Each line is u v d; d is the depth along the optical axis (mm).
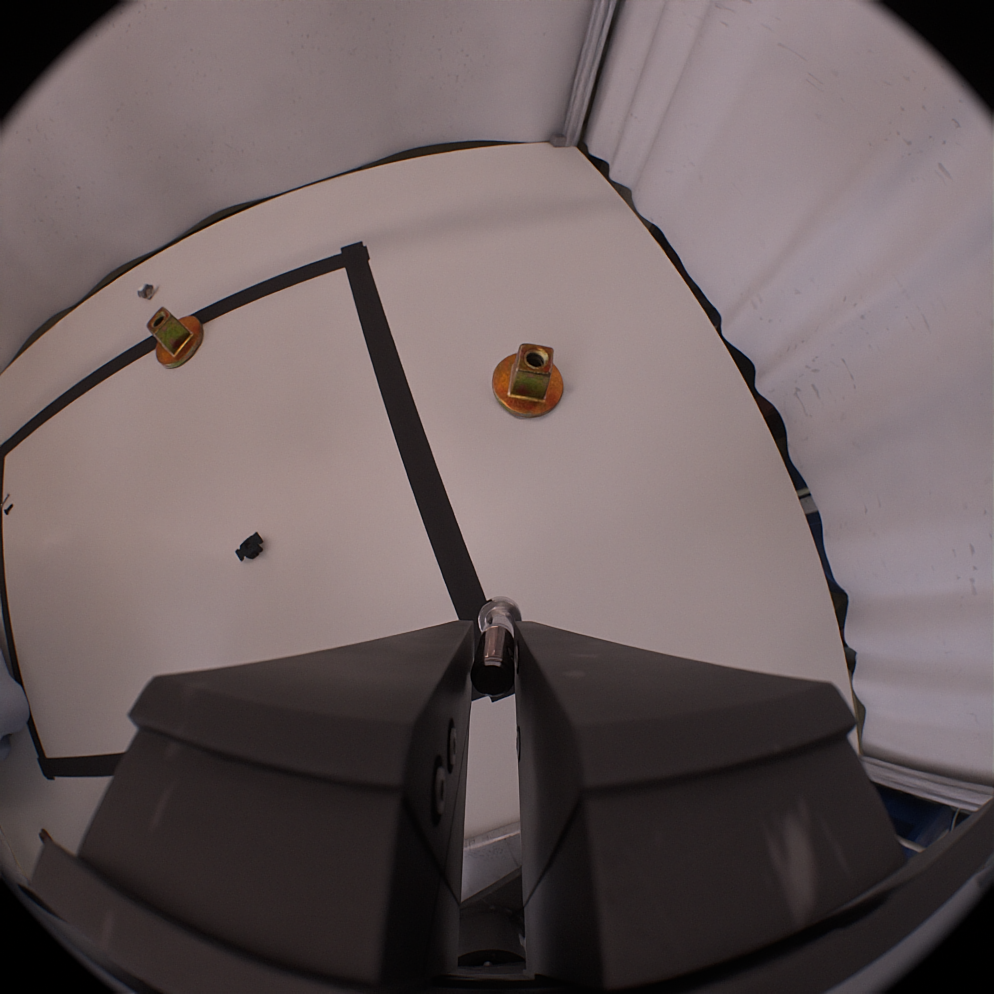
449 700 51
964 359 156
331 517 330
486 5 242
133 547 302
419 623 318
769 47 153
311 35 211
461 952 184
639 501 356
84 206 248
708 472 370
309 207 408
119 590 291
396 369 364
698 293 1008
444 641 70
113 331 350
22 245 205
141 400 335
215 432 336
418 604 321
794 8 96
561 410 369
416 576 326
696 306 417
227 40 170
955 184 97
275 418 344
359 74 292
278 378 353
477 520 340
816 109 163
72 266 304
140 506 312
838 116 152
